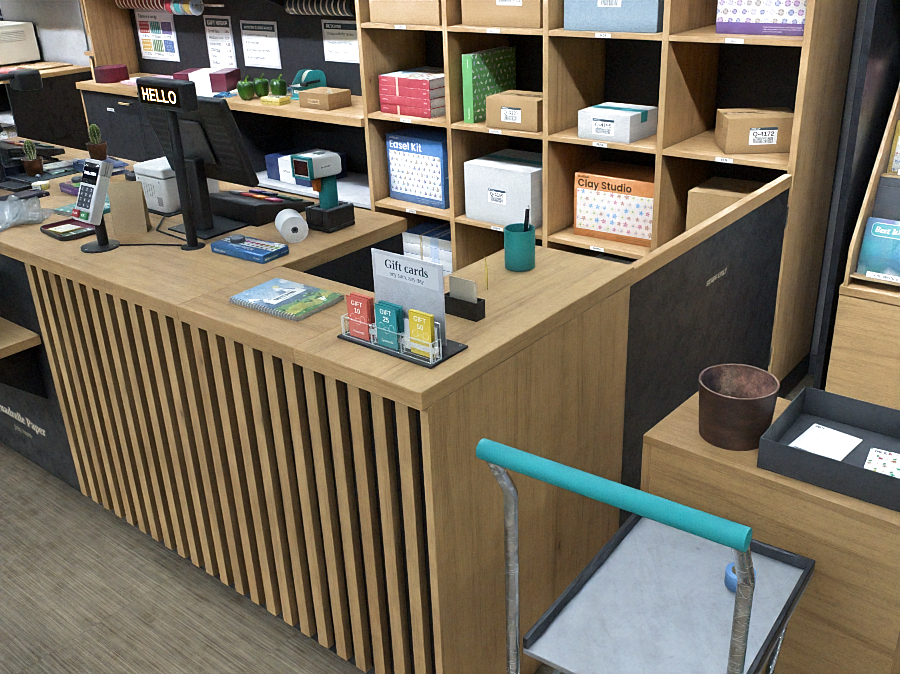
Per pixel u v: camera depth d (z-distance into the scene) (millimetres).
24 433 2933
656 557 1661
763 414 1857
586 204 3489
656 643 1464
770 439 1861
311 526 1961
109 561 2625
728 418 1862
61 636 2348
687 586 1586
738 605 1151
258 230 2444
